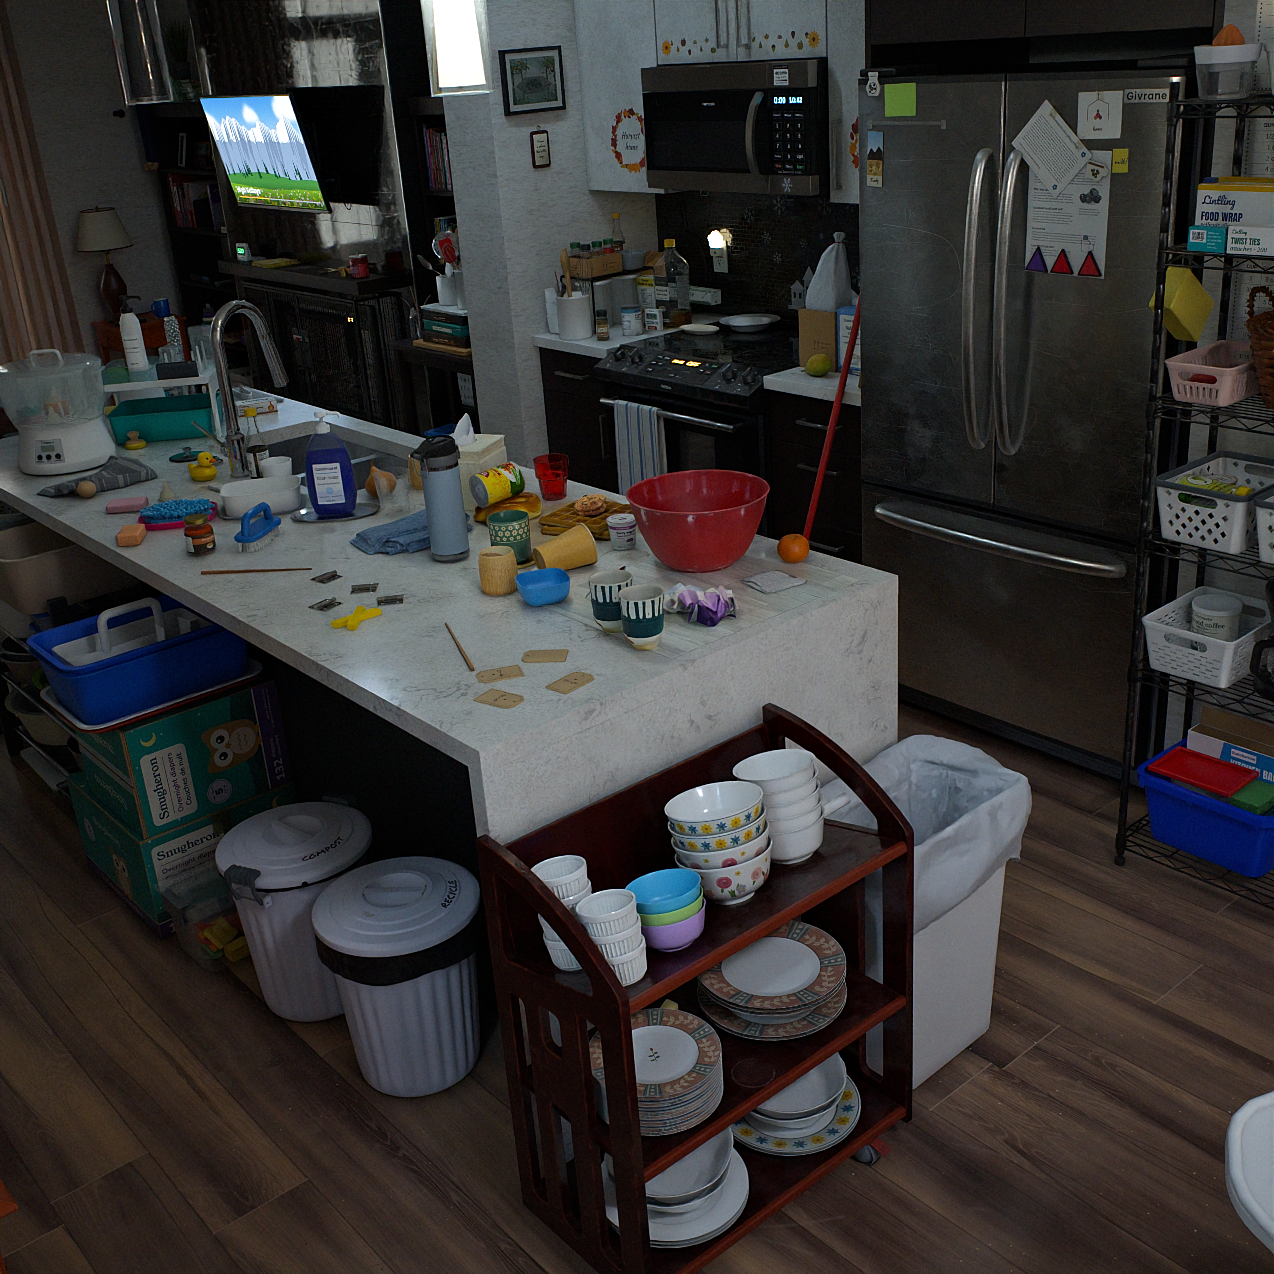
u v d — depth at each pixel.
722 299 5.364
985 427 3.692
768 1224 2.502
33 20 7.721
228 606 2.873
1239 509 2.943
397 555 3.088
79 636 3.431
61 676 3.185
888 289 3.794
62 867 3.789
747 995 2.432
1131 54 3.879
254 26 6.653
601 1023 2.092
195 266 8.408
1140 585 3.174
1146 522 3.119
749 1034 2.417
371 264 6.496
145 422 4.135
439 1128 2.780
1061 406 3.494
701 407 4.636
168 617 3.532
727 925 2.232
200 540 3.159
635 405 4.797
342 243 6.637
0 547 3.772
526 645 2.583
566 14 5.020
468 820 2.912
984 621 3.885
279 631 2.729
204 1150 2.769
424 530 3.154
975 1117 2.707
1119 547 3.493
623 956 2.087
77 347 8.217
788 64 4.269
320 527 3.308
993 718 3.965
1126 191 3.197
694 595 2.631
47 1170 2.748
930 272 3.672
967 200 3.523
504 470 3.205
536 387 5.347
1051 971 3.096
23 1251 2.563
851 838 2.459
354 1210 2.599
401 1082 2.844
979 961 2.816
